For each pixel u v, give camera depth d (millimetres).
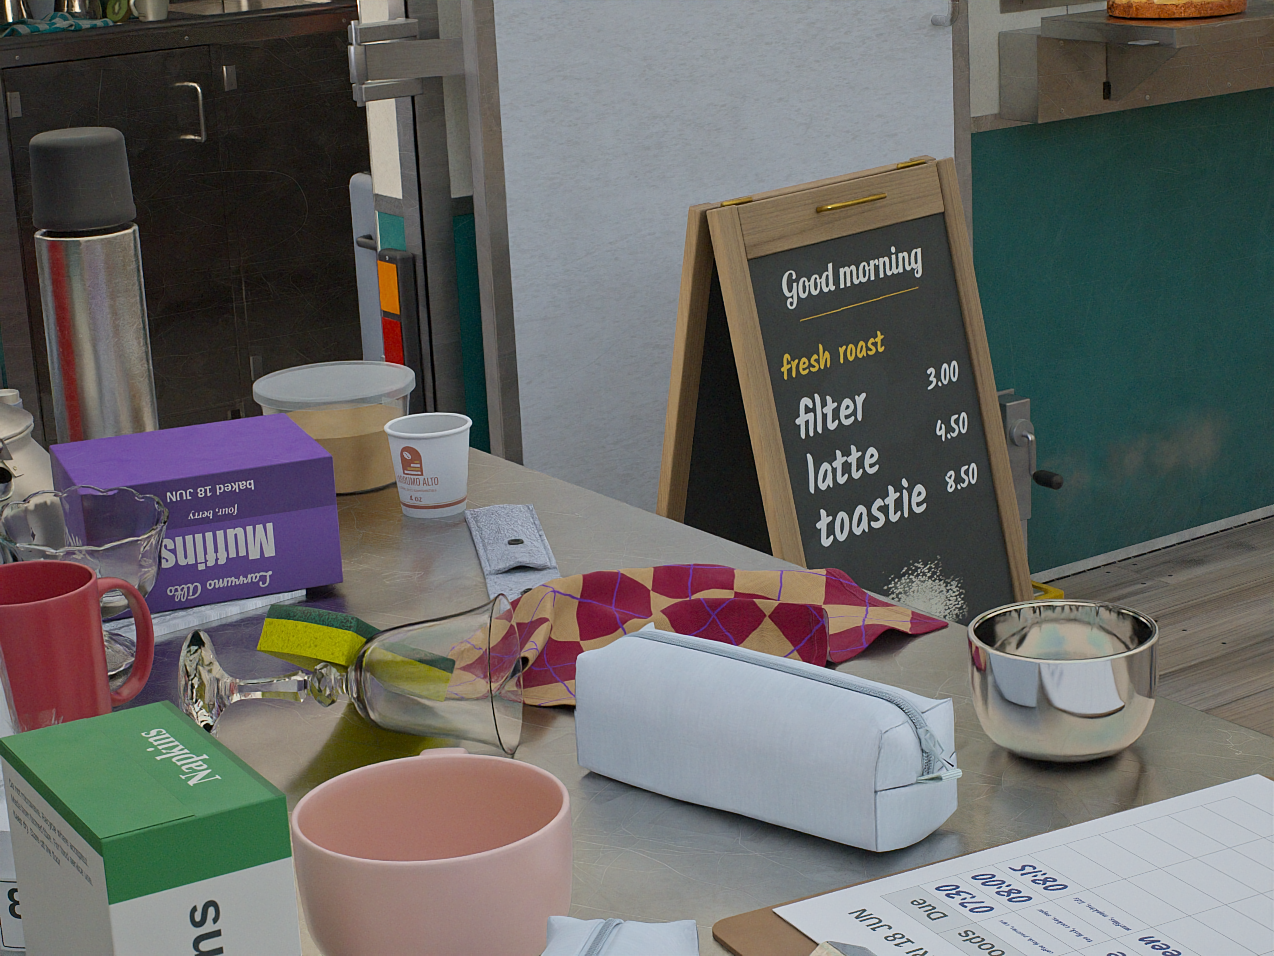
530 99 3412
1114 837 1207
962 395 3358
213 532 1608
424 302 3525
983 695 1304
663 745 1280
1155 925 1115
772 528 3115
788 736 1222
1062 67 3984
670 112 3526
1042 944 1103
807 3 3602
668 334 3599
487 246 3431
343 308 5489
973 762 1317
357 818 1147
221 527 1610
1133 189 4249
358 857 1149
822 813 1216
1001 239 4102
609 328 3548
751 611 1485
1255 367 4504
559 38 3414
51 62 5259
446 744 1379
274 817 981
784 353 3136
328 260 5445
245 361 5381
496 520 1731
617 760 1307
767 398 3104
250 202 5315
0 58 4949
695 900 1175
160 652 1549
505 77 3386
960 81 3765
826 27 3627
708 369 3211
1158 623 4080
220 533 1610
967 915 1135
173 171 5204
